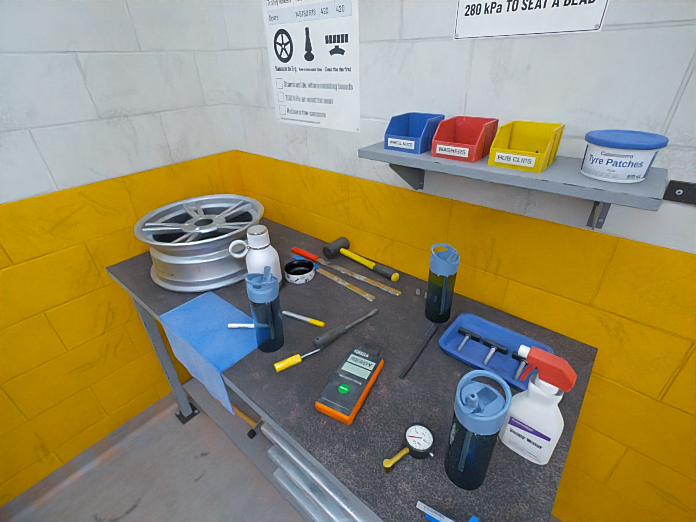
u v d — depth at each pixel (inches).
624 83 26.20
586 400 38.77
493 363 33.30
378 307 41.33
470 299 42.13
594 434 39.87
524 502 23.24
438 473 24.95
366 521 25.65
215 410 61.30
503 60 30.62
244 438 56.64
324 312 40.83
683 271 28.52
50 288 48.66
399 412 29.22
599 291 33.25
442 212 40.85
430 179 40.10
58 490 57.86
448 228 41.21
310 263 48.05
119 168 50.55
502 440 26.34
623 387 35.53
